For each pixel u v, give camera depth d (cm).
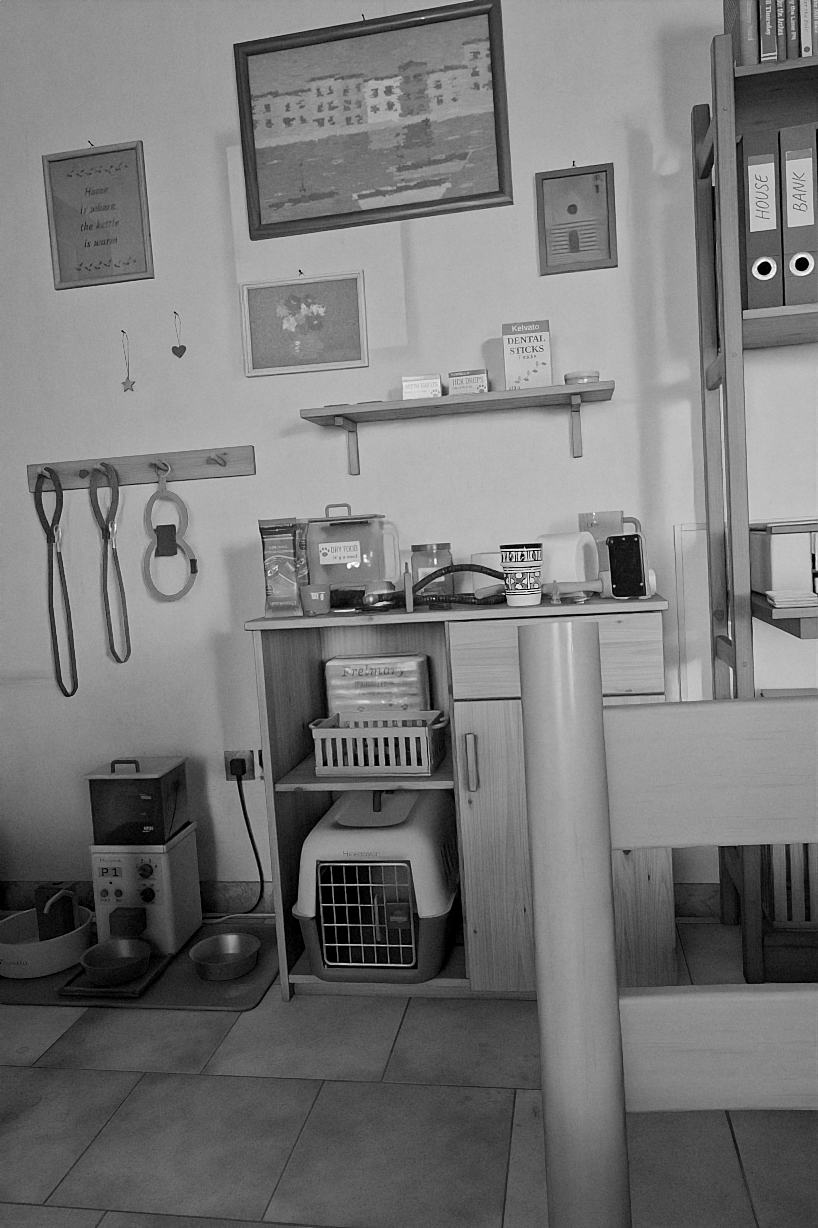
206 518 226.1
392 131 208.3
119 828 219.5
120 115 220.3
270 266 217.4
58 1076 164.6
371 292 213.7
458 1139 140.3
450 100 205.5
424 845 175.8
